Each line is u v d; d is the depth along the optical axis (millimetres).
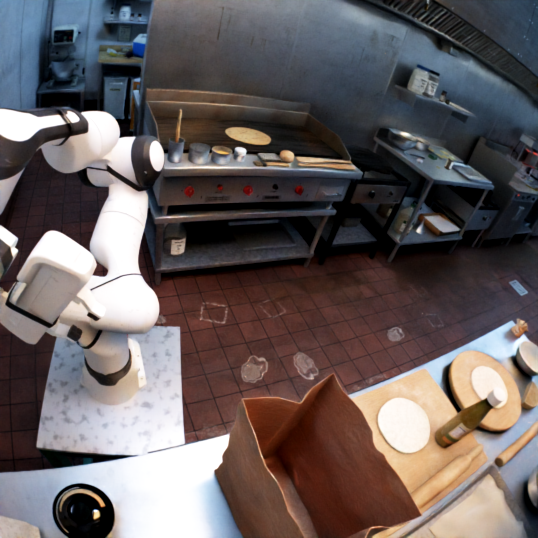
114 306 637
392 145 2933
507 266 3721
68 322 641
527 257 4127
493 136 3719
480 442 836
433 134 3302
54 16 3358
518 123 3748
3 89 2070
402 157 2769
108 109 4043
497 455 804
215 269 2513
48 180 2909
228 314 2219
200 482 647
